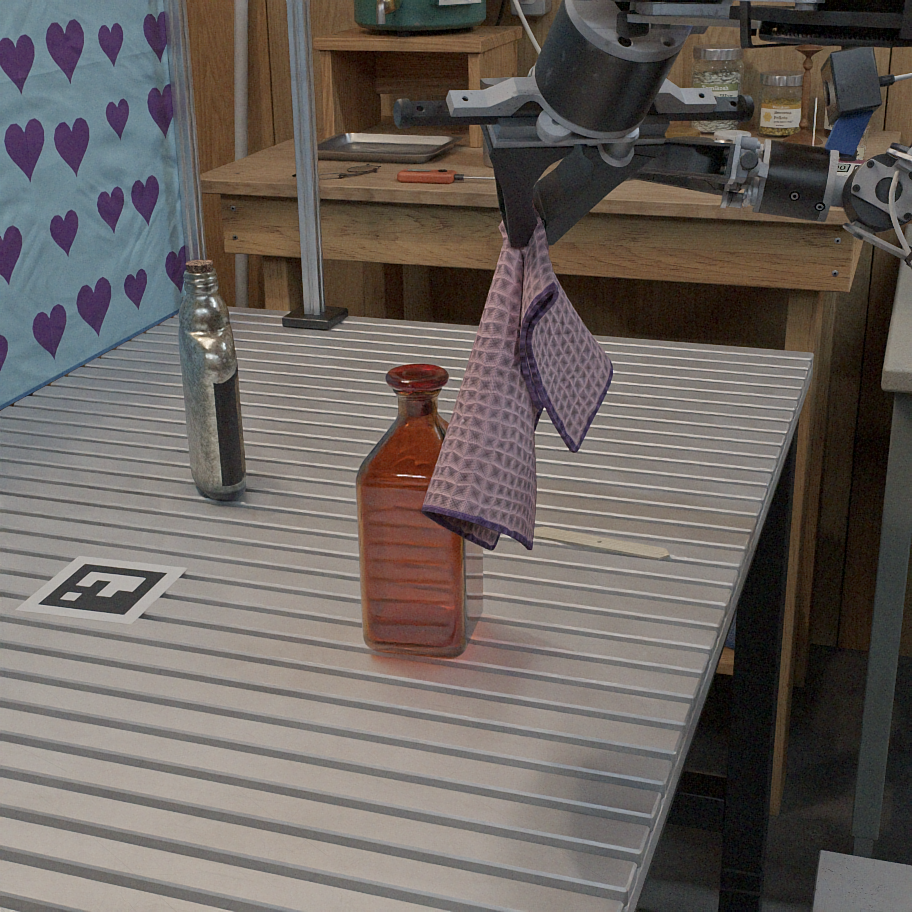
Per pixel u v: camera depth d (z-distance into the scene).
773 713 1.679
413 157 2.001
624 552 1.103
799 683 2.409
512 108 0.651
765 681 1.666
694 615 1.009
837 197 1.134
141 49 1.616
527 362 0.746
